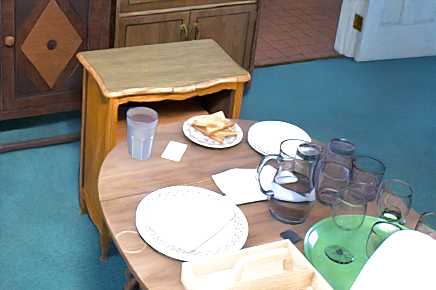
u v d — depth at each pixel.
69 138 3.299
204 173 1.928
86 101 2.656
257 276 1.480
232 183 1.867
